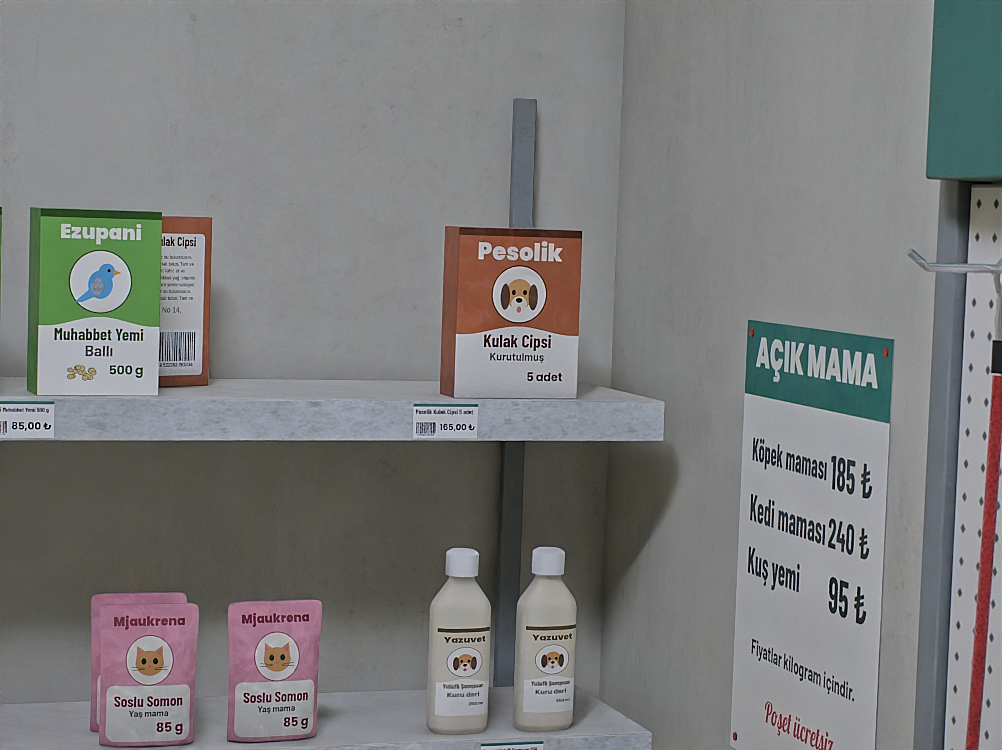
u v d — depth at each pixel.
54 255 2.115
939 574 1.761
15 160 2.339
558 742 2.290
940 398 1.761
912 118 1.896
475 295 2.248
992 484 1.505
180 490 2.419
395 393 2.285
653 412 2.294
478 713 2.287
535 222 2.519
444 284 2.283
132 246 2.142
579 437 2.271
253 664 2.211
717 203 2.281
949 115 1.692
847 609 1.997
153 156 2.382
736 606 2.223
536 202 2.518
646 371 2.459
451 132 2.481
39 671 2.388
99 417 2.121
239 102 2.406
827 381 2.039
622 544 2.522
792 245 2.114
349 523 2.480
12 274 2.347
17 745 2.179
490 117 2.493
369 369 2.473
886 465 1.930
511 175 2.488
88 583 2.397
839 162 2.023
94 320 2.134
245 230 2.419
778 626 2.132
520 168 2.481
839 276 2.021
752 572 2.188
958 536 1.751
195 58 2.388
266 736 2.220
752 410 2.192
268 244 2.428
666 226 2.409
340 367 2.463
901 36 1.916
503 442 2.506
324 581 2.477
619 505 2.532
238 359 2.427
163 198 2.389
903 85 1.911
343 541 2.480
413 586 2.509
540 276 2.268
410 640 2.513
